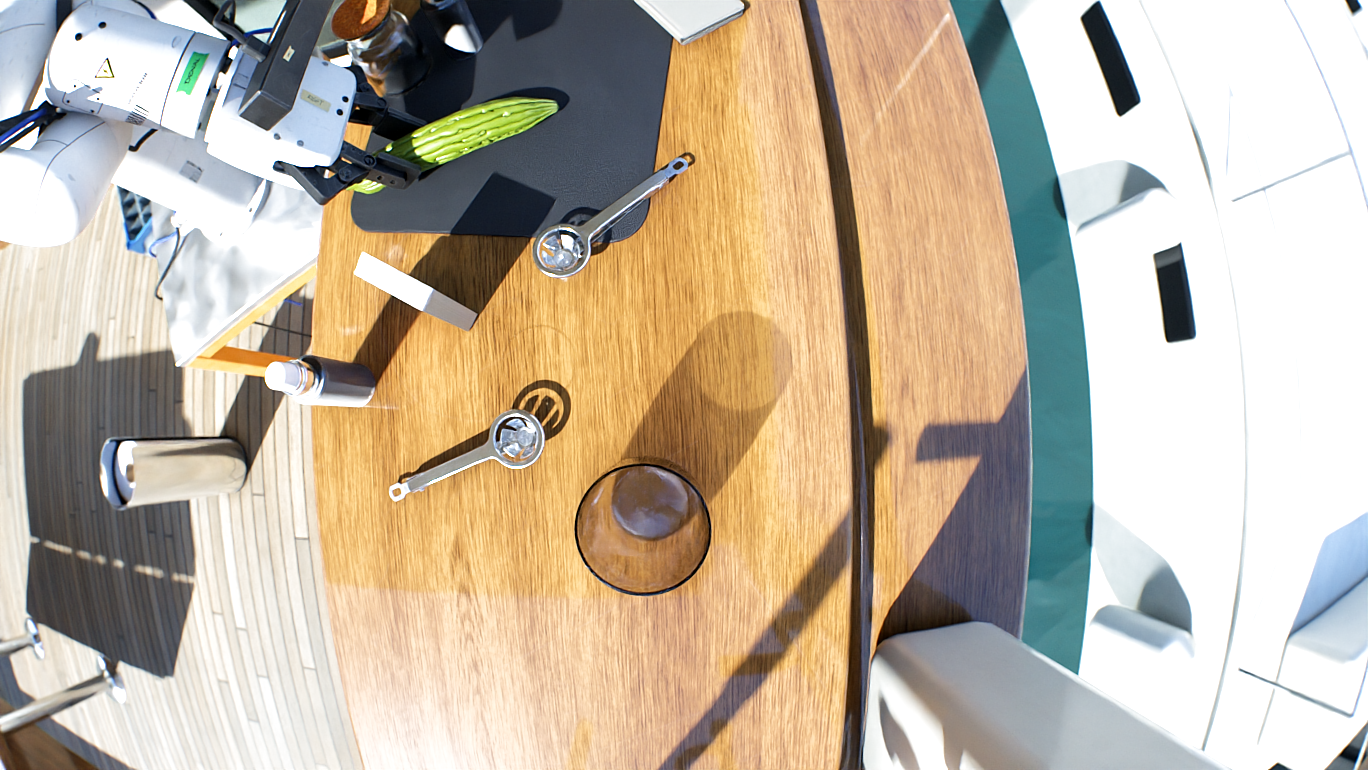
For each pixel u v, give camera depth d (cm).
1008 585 45.3
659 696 39.2
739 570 39.6
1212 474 134.1
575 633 39.5
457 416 40.1
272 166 29.5
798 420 40.0
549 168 40.6
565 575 39.6
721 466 39.9
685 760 39.0
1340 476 112.8
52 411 126.8
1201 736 115.6
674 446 40.0
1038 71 216.0
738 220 40.6
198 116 23.6
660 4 40.2
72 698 98.3
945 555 45.5
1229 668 109.6
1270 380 114.5
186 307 50.6
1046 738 22.8
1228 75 119.3
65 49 13.9
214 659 123.6
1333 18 80.6
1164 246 140.9
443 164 40.6
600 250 40.5
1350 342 115.0
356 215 40.5
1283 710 99.2
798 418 40.0
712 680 39.3
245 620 124.2
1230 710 110.0
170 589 124.4
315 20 24.6
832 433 40.0
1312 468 113.2
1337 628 92.0
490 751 39.1
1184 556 146.2
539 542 39.7
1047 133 225.5
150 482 88.0
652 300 40.3
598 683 39.3
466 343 40.3
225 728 122.6
